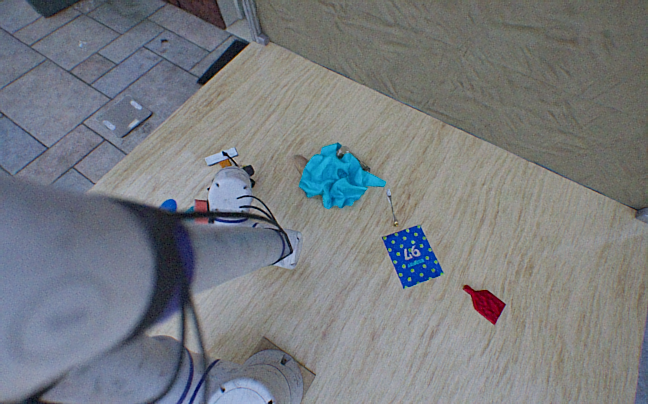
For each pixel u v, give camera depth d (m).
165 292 0.192
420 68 1.030
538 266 0.920
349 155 0.982
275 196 1.020
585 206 1.010
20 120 2.052
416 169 1.070
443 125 1.159
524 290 0.888
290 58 1.318
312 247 0.942
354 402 0.763
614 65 0.713
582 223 0.983
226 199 0.623
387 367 0.798
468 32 0.840
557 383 0.785
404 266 0.916
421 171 1.067
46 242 0.123
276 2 1.153
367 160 1.086
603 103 0.796
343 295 0.879
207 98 1.212
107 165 1.899
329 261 0.923
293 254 0.647
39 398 0.268
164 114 2.084
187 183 1.040
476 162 1.085
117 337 0.168
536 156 1.058
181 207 0.999
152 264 0.181
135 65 2.294
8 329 0.108
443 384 0.782
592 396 0.772
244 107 1.192
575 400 0.768
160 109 2.103
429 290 0.886
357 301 0.871
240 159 1.084
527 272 0.912
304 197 1.019
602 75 0.744
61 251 0.127
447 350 0.817
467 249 0.942
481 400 0.767
